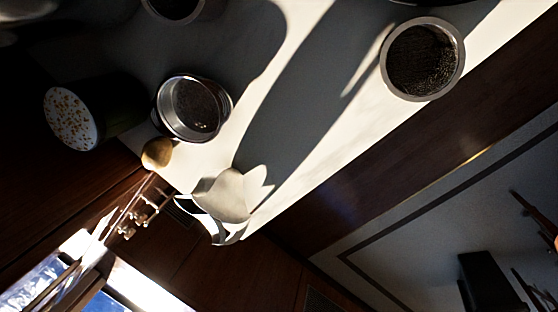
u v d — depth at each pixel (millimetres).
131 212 581
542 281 1598
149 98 345
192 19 233
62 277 453
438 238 1537
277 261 1526
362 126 320
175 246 1130
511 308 1135
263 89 317
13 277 215
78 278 661
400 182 1400
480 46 261
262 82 313
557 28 968
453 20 255
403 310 1901
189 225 1250
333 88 305
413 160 1332
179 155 380
